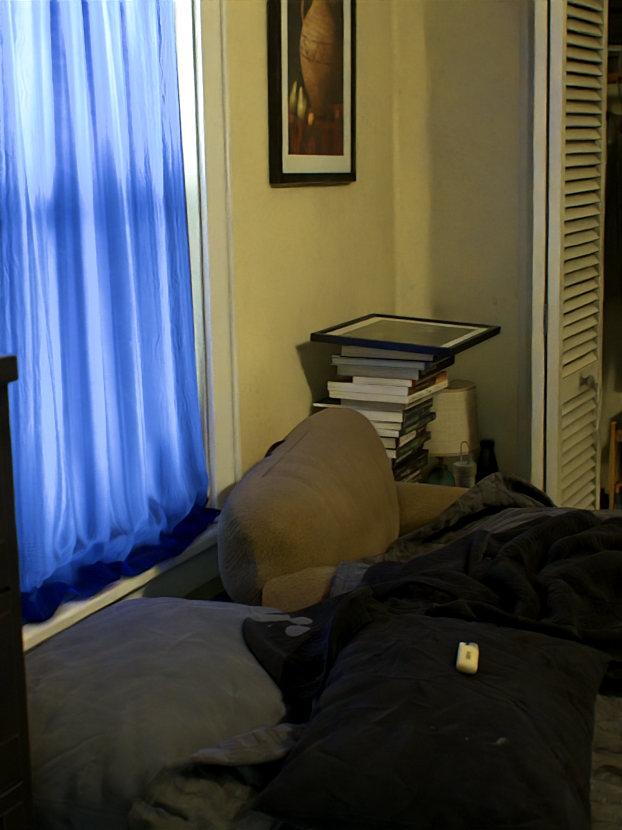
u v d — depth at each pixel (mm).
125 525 2472
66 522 2279
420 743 1633
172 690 1841
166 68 2559
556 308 3164
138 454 2464
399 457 3194
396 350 3014
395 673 1774
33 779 1735
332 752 1623
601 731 1992
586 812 1628
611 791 1809
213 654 1970
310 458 2599
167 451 2607
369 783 1592
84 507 2385
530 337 3557
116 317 2412
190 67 2636
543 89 3090
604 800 1791
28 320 2150
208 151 2673
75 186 2279
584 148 3287
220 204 2729
